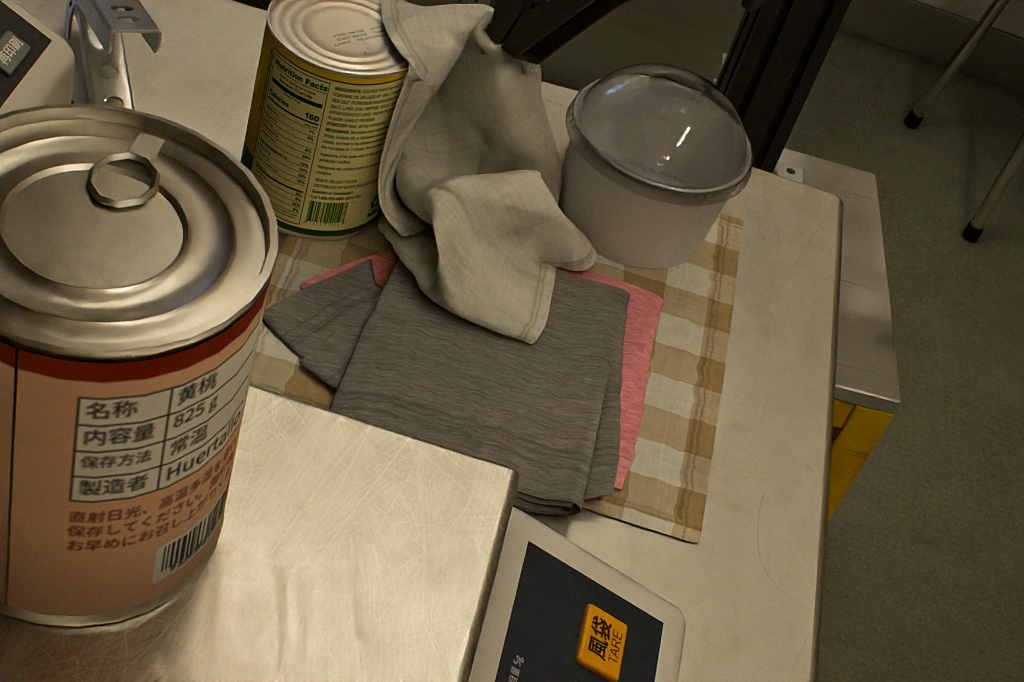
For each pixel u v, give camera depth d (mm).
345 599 508
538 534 581
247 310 422
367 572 518
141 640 478
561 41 775
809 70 1249
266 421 552
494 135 811
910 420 2040
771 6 1213
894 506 1922
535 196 761
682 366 790
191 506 463
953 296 2250
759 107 1277
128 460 428
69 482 428
